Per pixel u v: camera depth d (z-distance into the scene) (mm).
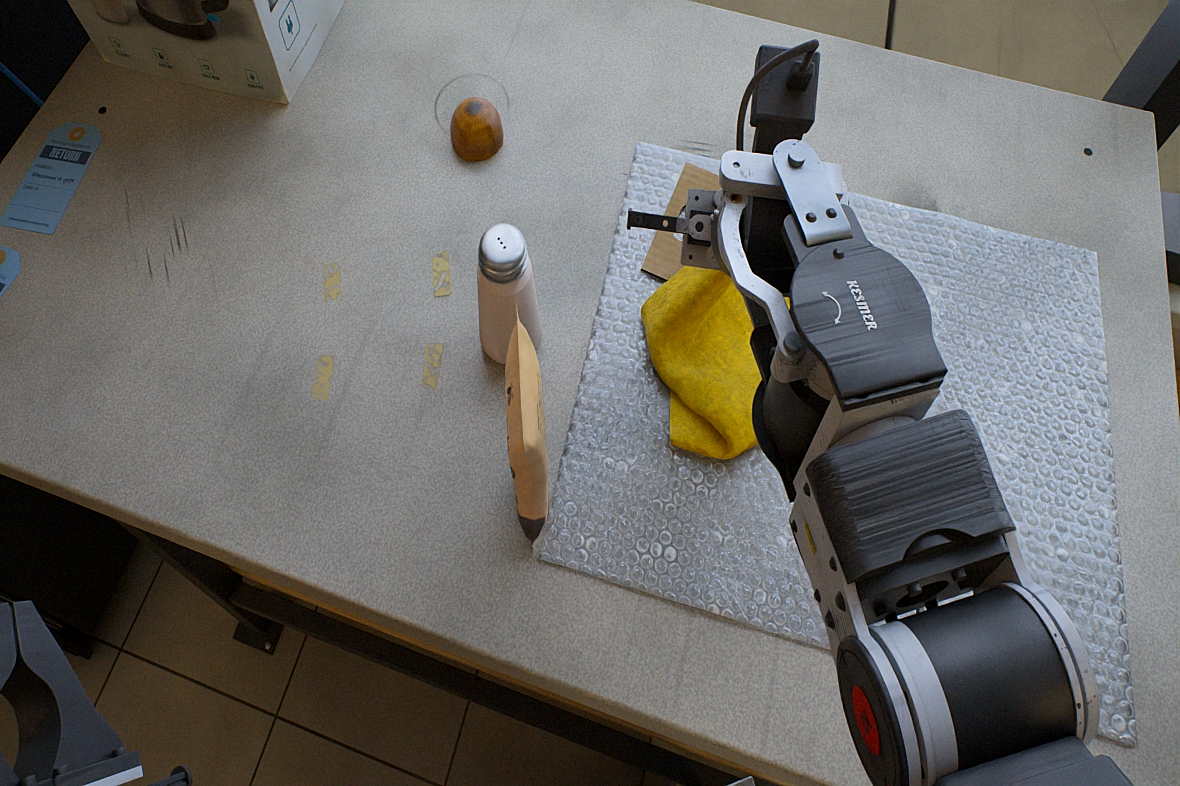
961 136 767
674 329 639
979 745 281
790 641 565
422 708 1318
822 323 336
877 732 296
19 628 318
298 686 1334
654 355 643
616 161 755
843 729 540
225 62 762
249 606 1200
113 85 804
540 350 668
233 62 759
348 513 608
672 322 635
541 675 558
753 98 435
